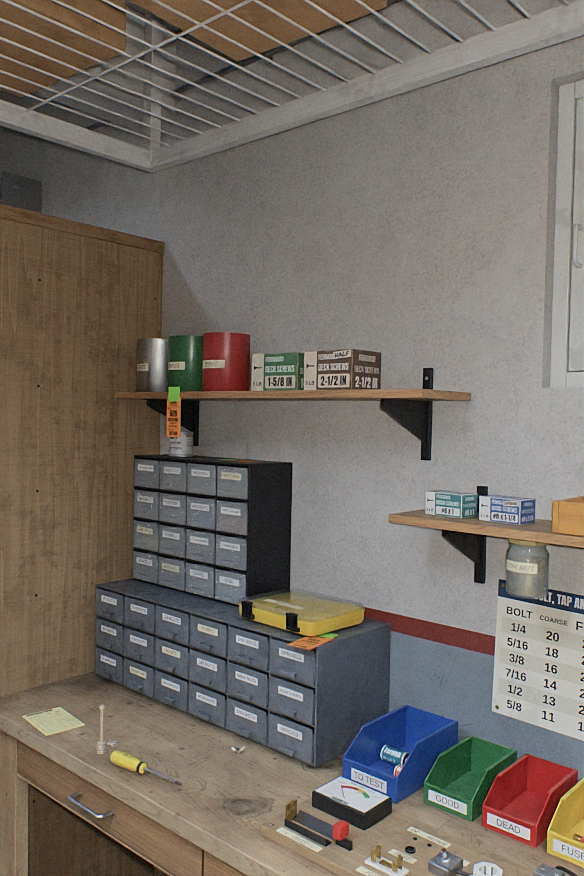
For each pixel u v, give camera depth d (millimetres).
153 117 2141
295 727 1715
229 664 1859
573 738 1584
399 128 1861
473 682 1738
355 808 1413
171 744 1787
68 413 2237
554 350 1645
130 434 2404
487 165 1705
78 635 2289
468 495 1613
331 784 1504
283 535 2082
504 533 1468
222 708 1877
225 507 2032
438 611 1798
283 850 1359
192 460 2129
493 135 1694
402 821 1432
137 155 2111
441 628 1793
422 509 1747
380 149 1899
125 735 1832
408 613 1854
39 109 2982
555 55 1598
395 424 1875
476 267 1725
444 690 1789
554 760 1612
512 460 1670
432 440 1805
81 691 2116
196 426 2356
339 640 1732
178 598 2094
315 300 2044
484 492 1703
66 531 2246
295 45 2075
